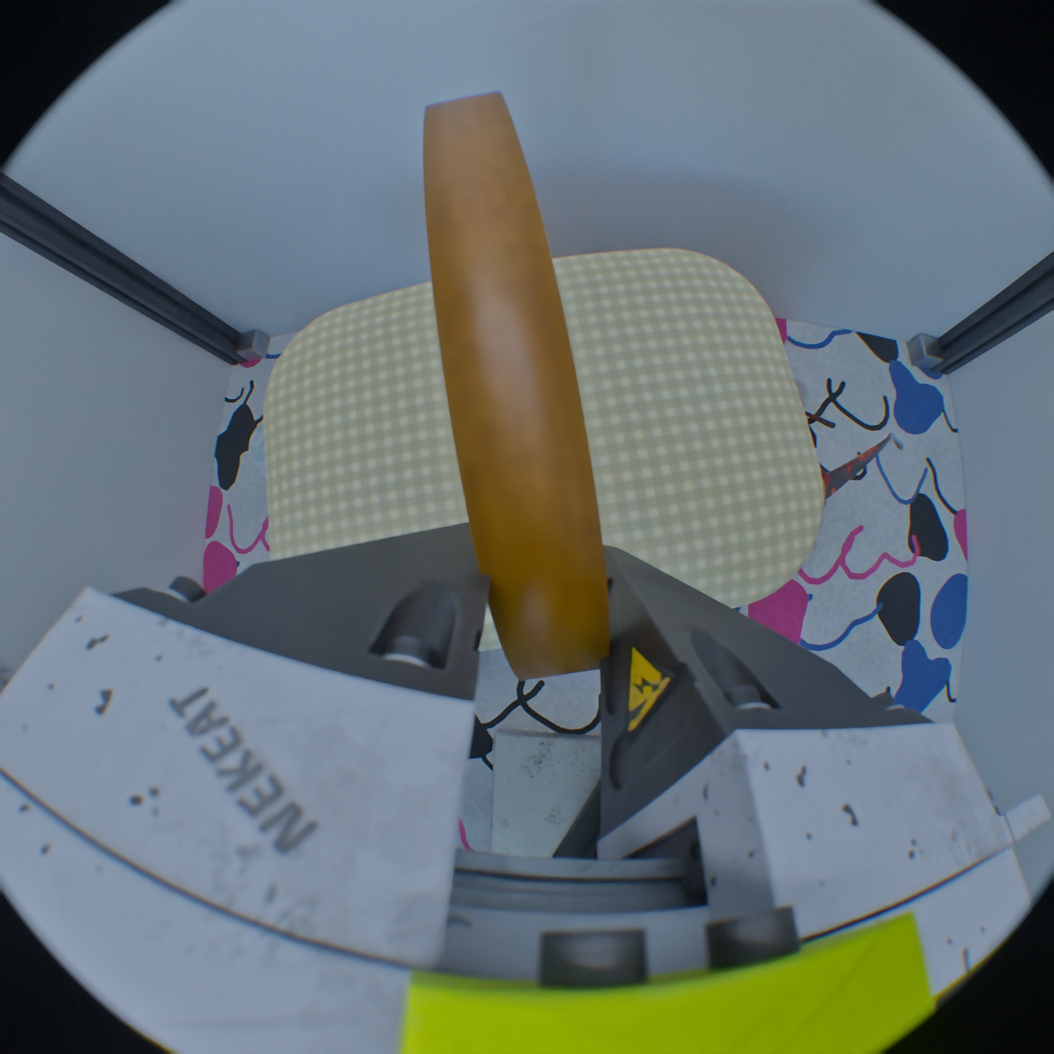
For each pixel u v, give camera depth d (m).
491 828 0.337
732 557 0.167
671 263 0.180
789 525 0.167
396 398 0.182
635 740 0.058
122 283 0.243
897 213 0.179
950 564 0.303
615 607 0.082
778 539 0.167
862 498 0.326
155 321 0.312
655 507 0.170
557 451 0.060
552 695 0.353
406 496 0.178
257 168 0.193
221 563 0.416
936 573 0.306
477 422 0.060
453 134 0.064
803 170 0.177
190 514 0.399
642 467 0.172
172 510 0.372
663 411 0.173
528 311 0.058
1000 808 0.184
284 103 0.147
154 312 0.301
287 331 0.424
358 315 0.191
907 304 0.269
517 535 0.063
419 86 0.153
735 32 0.101
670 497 0.170
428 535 0.077
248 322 0.394
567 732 0.348
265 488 0.414
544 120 0.179
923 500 0.314
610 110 0.167
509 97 0.163
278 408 0.190
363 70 0.137
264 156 0.184
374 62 0.133
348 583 0.051
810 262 0.262
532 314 0.058
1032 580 0.209
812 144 0.155
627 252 0.186
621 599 0.078
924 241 0.192
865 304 0.291
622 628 0.074
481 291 0.059
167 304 0.301
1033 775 0.161
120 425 0.296
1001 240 0.149
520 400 0.059
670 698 0.051
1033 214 0.110
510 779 0.339
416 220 0.269
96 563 0.277
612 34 0.118
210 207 0.217
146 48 0.076
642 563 0.090
